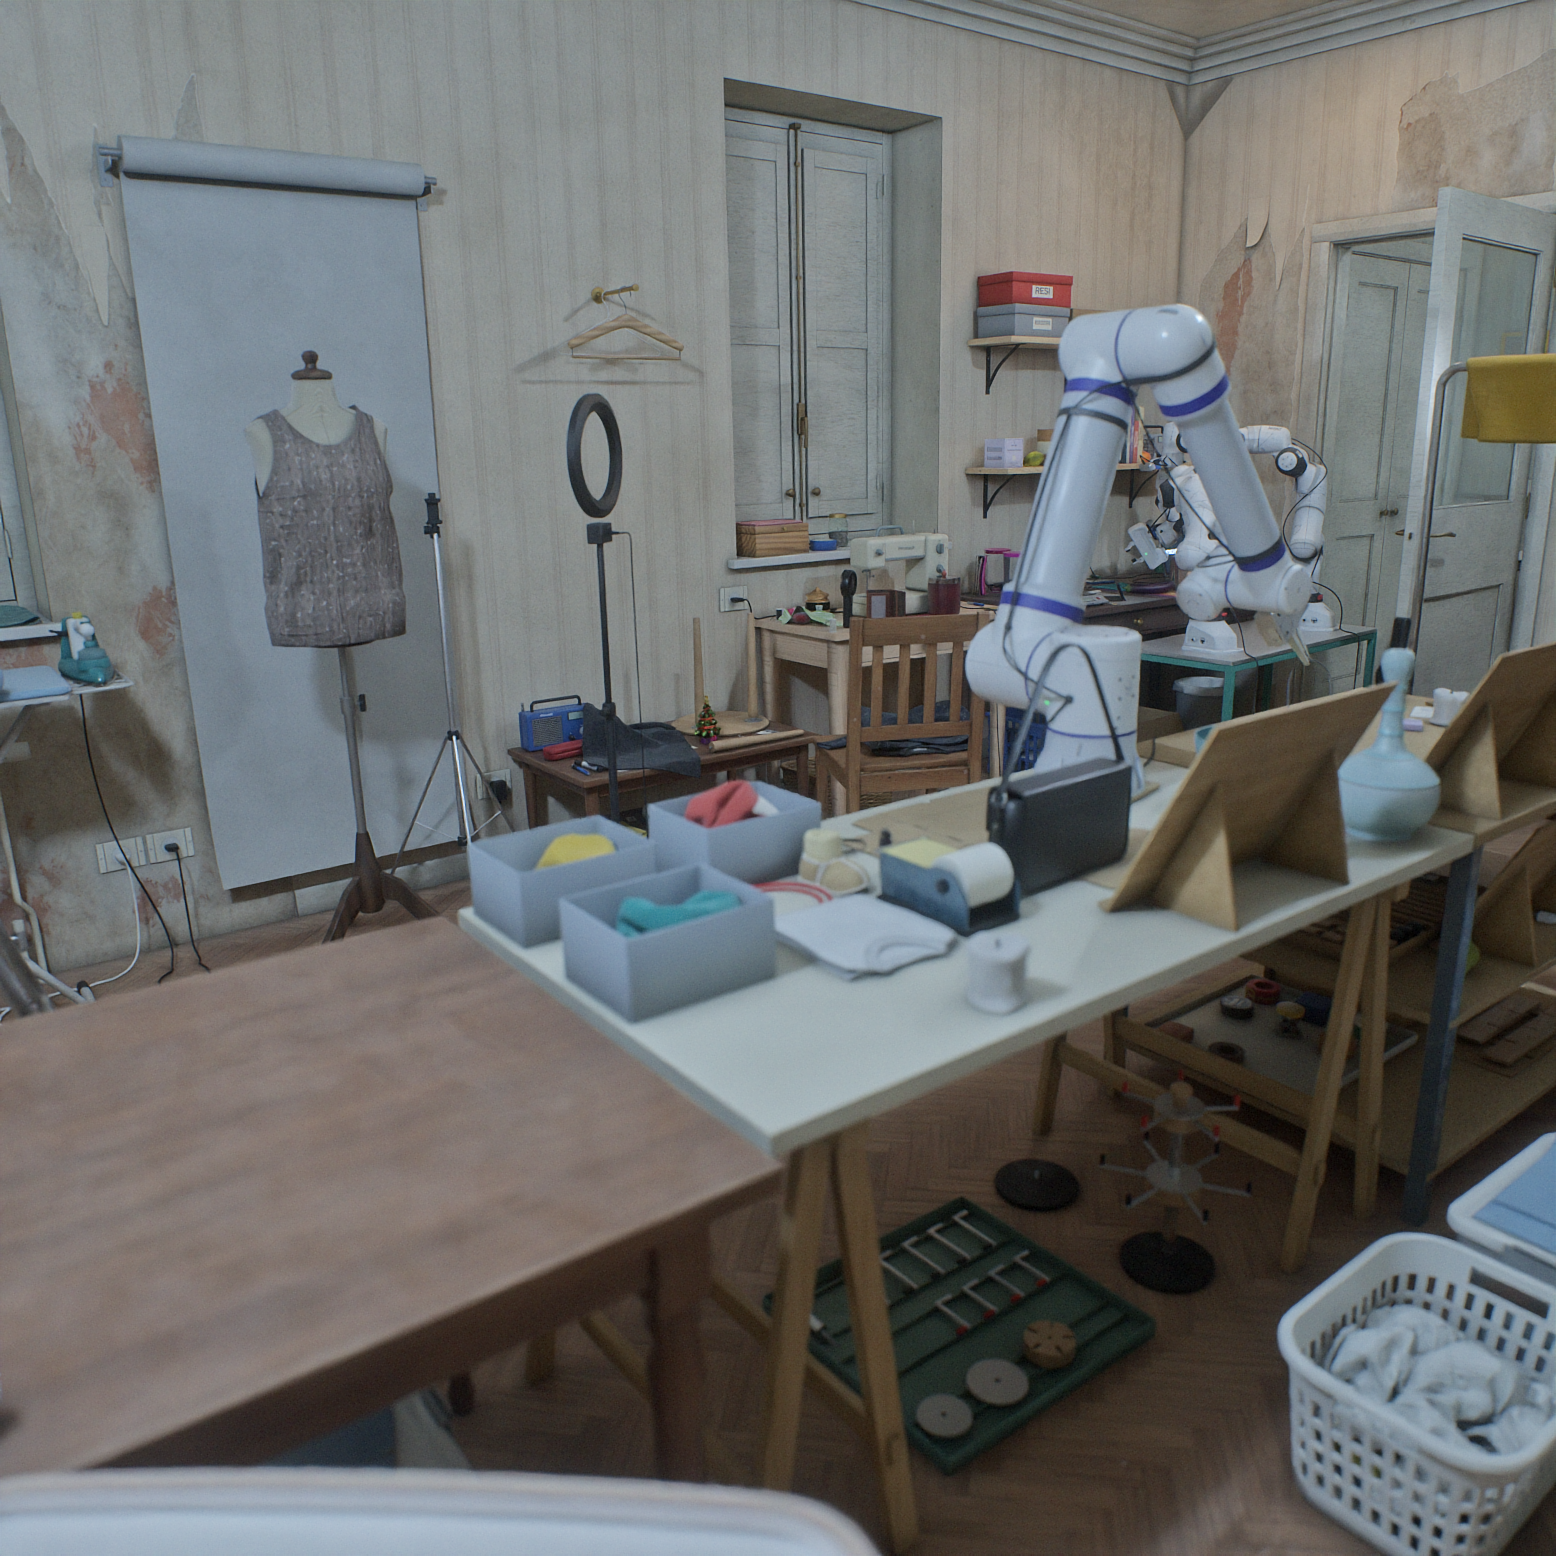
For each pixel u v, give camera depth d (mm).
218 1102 1253
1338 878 1800
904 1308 2037
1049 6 4703
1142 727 5364
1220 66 5265
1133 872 1659
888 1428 1516
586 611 4181
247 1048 1365
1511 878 2321
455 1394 1817
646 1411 1833
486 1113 1226
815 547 4748
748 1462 1736
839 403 4966
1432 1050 2134
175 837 3530
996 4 4596
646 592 4305
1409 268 5618
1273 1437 1755
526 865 1778
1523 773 2288
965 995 1465
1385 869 1851
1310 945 2396
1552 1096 2634
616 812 3305
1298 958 2369
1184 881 1680
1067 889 1797
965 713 3947
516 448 3913
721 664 4557
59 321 3106
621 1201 1080
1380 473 5812
